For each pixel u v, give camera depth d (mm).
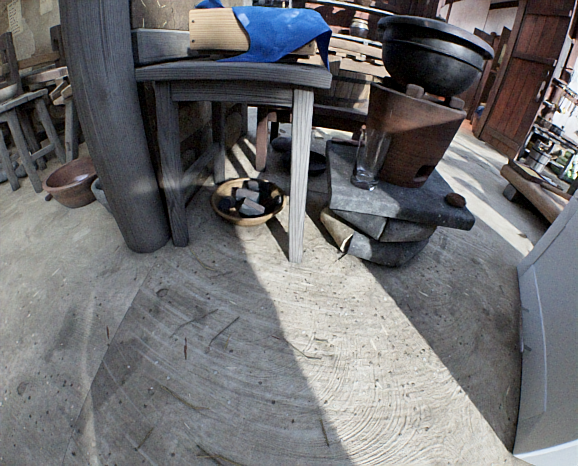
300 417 391
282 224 821
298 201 566
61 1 205
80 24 244
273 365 467
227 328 516
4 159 667
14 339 345
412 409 411
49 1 694
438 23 322
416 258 771
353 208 555
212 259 665
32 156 719
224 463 308
